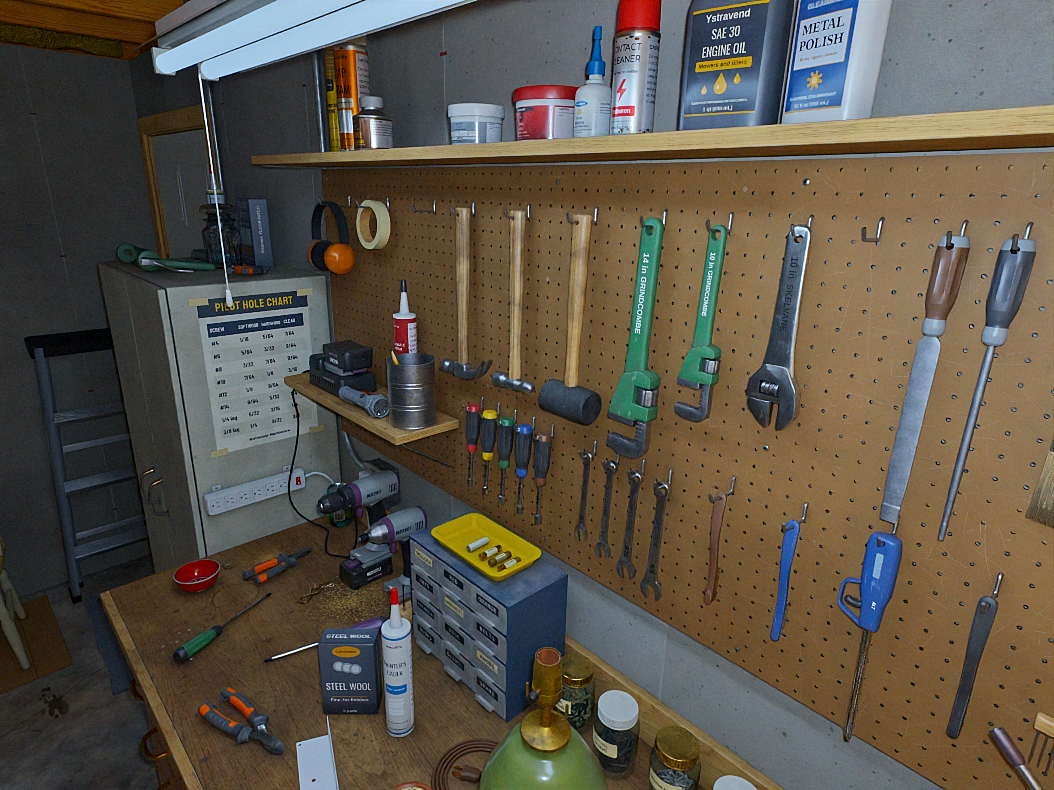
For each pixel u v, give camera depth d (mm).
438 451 1457
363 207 1368
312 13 623
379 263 1489
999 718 704
